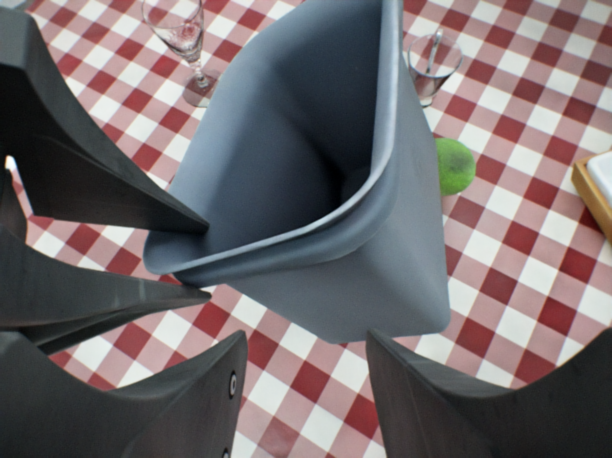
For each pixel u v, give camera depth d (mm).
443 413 72
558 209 499
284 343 469
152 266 183
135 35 629
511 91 556
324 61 291
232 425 123
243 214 244
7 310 91
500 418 54
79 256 519
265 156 277
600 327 454
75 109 135
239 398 133
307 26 278
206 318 484
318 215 308
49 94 119
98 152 145
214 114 263
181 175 229
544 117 540
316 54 289
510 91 556
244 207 246
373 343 131
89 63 617
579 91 549
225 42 614
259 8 631
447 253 491
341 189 353
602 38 574
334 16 269
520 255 484
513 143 531
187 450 81
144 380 85
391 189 143
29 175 151
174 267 170
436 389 78
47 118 121
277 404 449
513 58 573
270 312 481
